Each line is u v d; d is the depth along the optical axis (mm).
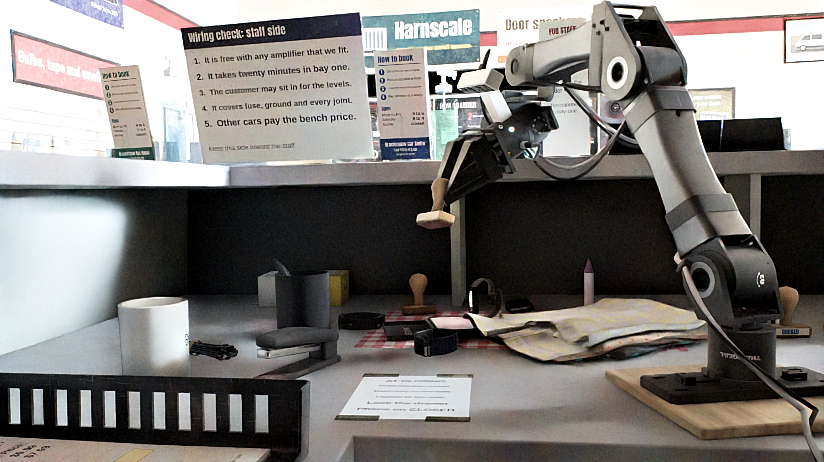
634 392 742
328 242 1557
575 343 930
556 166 1011
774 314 716
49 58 5105
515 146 1039
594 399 741
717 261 708
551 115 1046
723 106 7890
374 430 661
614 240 1464
